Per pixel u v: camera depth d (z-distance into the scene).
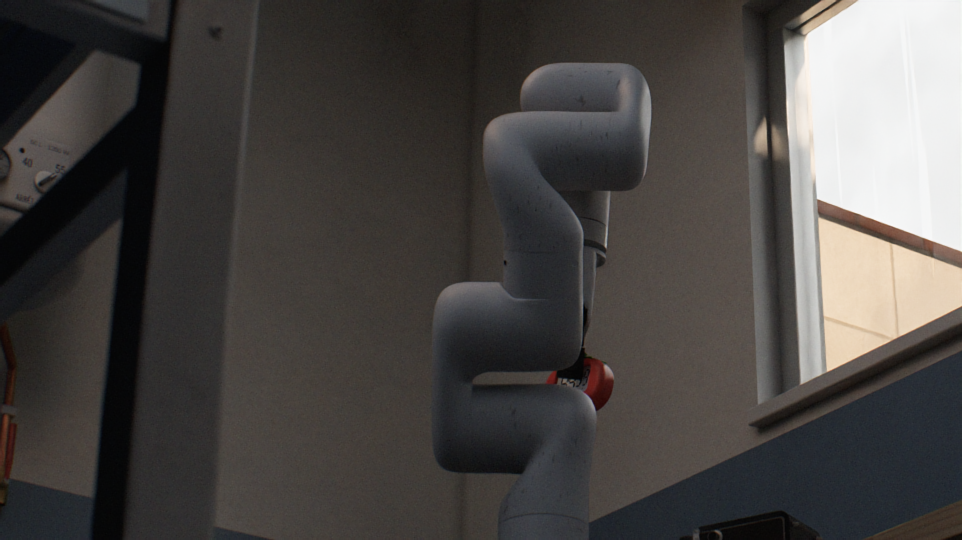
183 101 0.665
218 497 3.510
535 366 2.189
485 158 2.211
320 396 3.736
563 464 2.155
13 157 3.050
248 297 3.717
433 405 2.182
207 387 0.629
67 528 3.294
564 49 4.042
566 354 2.189
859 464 3.035
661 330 3.518
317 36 4.064
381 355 3.864
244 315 3.696
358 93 4.077
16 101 0.777
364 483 3.724
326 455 3.694
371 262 3.935
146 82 0.682
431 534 3.775
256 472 3.582
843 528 3.020
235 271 3.721
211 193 0.659
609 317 3.650
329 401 3.745
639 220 3.666
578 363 2.548
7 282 0.770
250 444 3.597
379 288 3.923
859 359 3.066
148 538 0.595
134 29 0.668
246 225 3.776
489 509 3.771
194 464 0.615
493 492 3.777
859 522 2.998
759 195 3.453
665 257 3.571
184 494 0.609
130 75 3.732
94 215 0.725
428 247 4.041
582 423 2.184
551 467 2.149
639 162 2.232
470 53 4.317
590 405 2.210
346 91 4.059
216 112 0.672
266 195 3.833
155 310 0.628
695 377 3.405
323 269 3.854
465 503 3.841
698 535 2.352
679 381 3.436
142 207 0.652
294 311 3.773
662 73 3.748
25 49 0.746
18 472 3.275
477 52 4.317
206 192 0.657
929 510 2.894
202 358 0.632
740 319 3.358
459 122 4.222
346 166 3.986
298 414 3.689
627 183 2.238
